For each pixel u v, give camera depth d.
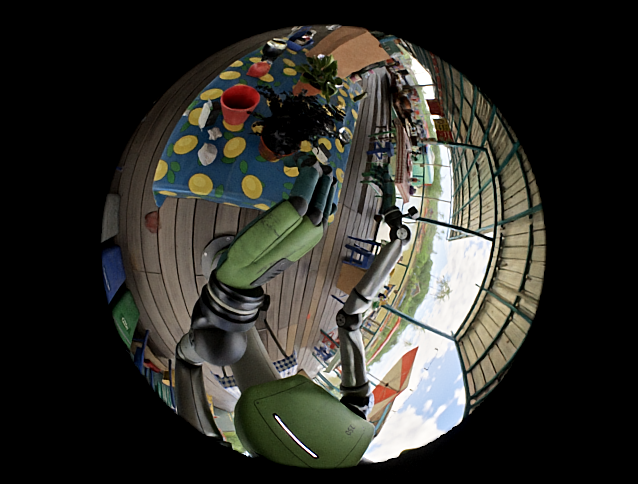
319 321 2.135
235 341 0.077
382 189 0.379
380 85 1.359
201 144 0.141
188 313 0.595
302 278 1.528
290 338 1.702
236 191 0.268
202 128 0.116
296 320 1.674
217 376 0.327
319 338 2.411
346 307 0.353
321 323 2.212
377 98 1.473
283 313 1.459
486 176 0.776
